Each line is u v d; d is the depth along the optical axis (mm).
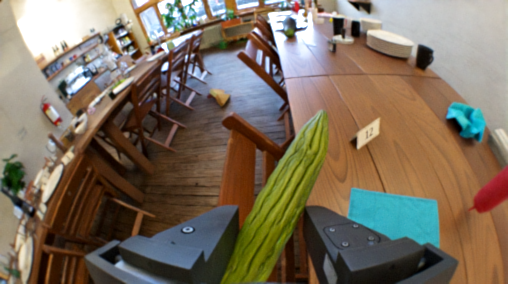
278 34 1047
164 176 1377
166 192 1258
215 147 1488
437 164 247
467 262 95
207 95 2017
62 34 1492
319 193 287
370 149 321
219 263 69
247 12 3339
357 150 327
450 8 514
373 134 332
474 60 508
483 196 111
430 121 324
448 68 865
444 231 160
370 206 245
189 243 66
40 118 992
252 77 2253
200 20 3517
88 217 678
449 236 149
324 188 291
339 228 78
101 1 2223
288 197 111
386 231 208
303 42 841
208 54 3630
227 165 349
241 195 339
